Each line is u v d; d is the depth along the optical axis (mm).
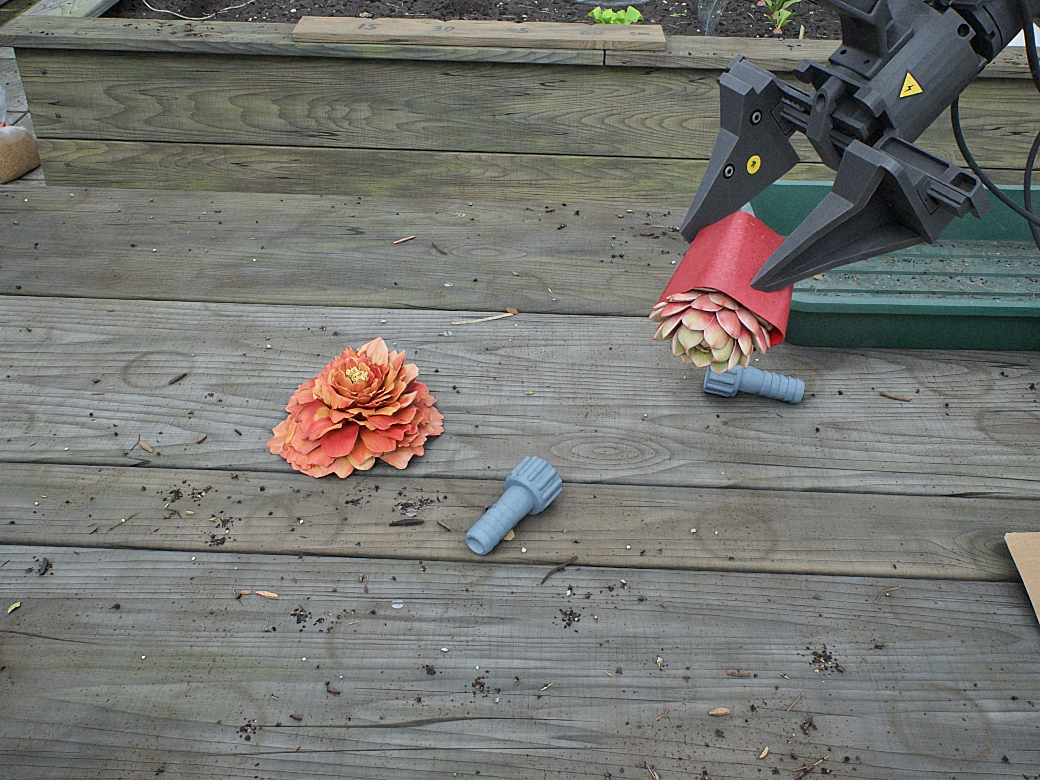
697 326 506
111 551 669
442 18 2484
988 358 876
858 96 482
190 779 537
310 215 1068
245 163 2253
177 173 2272
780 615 637
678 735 565
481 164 2238
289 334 883
